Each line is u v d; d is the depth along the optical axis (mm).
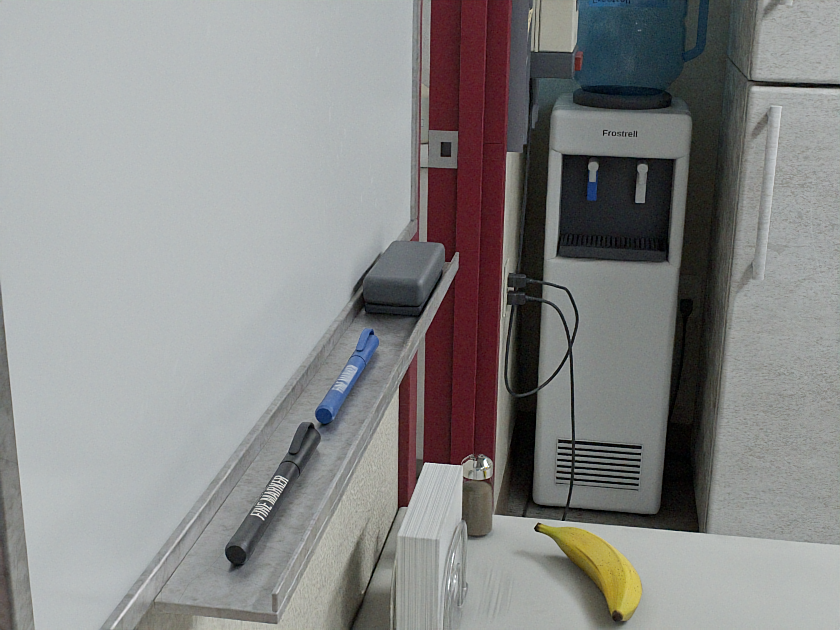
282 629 843
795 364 2421
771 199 2275
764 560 1205
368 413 728
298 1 712
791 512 2518
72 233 431
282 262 715
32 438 410
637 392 2764
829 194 2308
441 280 975
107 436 474
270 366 703
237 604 519
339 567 1025
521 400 3236
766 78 2265
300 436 650
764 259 2310
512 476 3073
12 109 382
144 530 519
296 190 736
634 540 1242
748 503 2528
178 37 522
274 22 666
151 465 523
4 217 381
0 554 388
